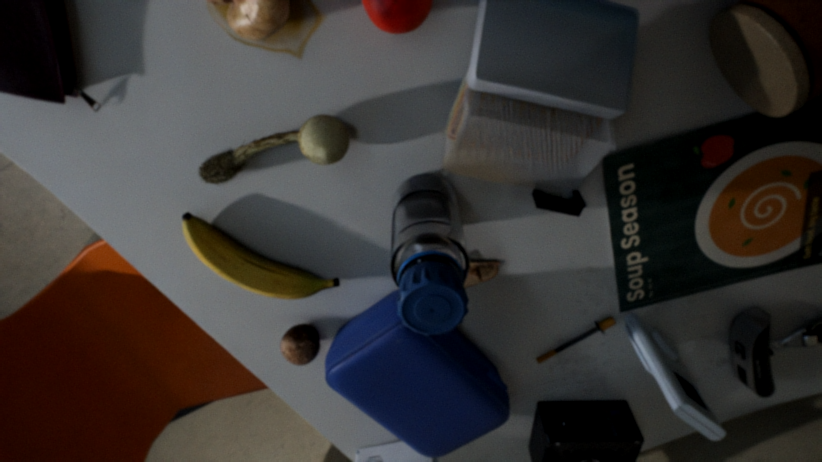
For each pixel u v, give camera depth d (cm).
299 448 120.0
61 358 84.4
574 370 64.8
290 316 58.8
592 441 62.5
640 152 48.4
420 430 58.8
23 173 126.6
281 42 42.7
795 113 46.9
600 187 50.8
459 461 74.4
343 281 56.3
